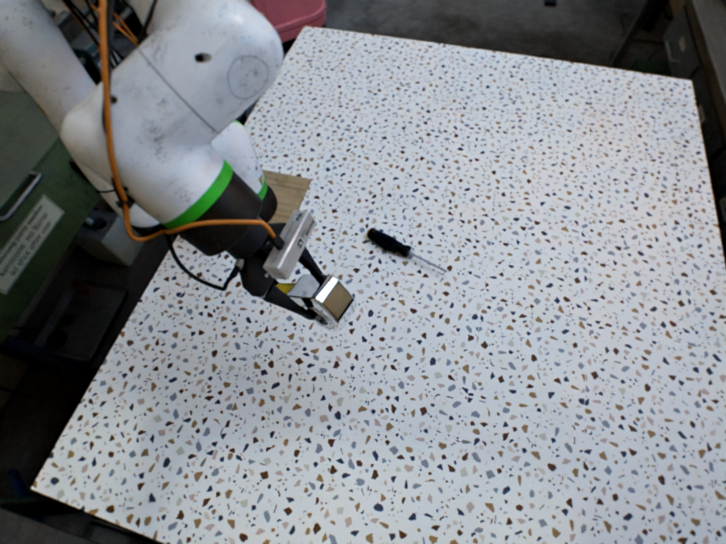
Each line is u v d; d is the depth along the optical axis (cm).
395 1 307.9
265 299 52.1
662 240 92.1
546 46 274.0
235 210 43.4
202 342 84.2
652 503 67.1
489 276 89.3
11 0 51.8
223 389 79.3
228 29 34.3
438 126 112.7
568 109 114.3
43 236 117.3
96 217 162.7
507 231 94.8
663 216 95.4
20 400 168.8
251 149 82.5
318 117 116.3
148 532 67.8
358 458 72.4
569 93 117.6
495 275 89.3
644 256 90.3
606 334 81.8
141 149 36.1
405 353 81.5
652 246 91.5
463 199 99.9
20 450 159.0
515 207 98.1
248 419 76.3
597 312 84.2
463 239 94.2
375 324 84.8
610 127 110.3
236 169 80.6
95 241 157.9
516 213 97.3
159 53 34.2
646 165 103.2
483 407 75.8
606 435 72.6
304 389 78.7
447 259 91.7
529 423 74.1
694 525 65.3
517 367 79.3
